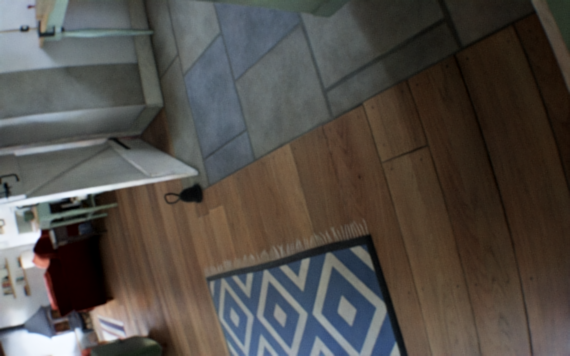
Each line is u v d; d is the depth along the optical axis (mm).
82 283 4495
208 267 2318
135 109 2416
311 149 1473
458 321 1092
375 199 1277
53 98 2070
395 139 1179
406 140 1149
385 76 1167
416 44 1065
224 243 2111
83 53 2228
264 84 1629
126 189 3386
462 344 1088
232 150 1899
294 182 1579
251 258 1923
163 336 3316
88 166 2175
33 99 1998
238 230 1975
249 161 1801
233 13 1722
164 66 2378
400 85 1132
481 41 915
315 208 1508
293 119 1525
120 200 3605
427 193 1122
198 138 2161
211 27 1885
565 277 829
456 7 947
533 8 788
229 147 1917
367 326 1380
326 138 1405
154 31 2438
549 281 864
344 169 1362
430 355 1185
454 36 974
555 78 786
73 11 2231
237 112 1815
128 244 3638
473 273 1038
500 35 872
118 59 2357
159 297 3173
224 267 2158
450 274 1097
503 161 929
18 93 1949
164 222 2763
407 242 1203
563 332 836
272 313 1849
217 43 1862
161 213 2780
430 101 1065
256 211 1822
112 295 4742
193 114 2158
